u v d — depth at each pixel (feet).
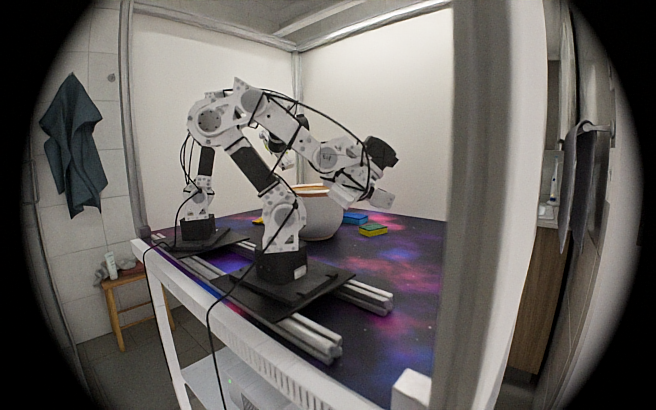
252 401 2.698
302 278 1.645
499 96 0.553
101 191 5.084
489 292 0.628
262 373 1.253
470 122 0.603
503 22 0.518
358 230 3.119
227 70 3.751
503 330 0.815
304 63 4.577
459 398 0.711
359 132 4.069
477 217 0.651
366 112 3.937
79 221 4.807
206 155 2.354
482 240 0.624
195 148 3.548
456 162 0.637
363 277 1.962
